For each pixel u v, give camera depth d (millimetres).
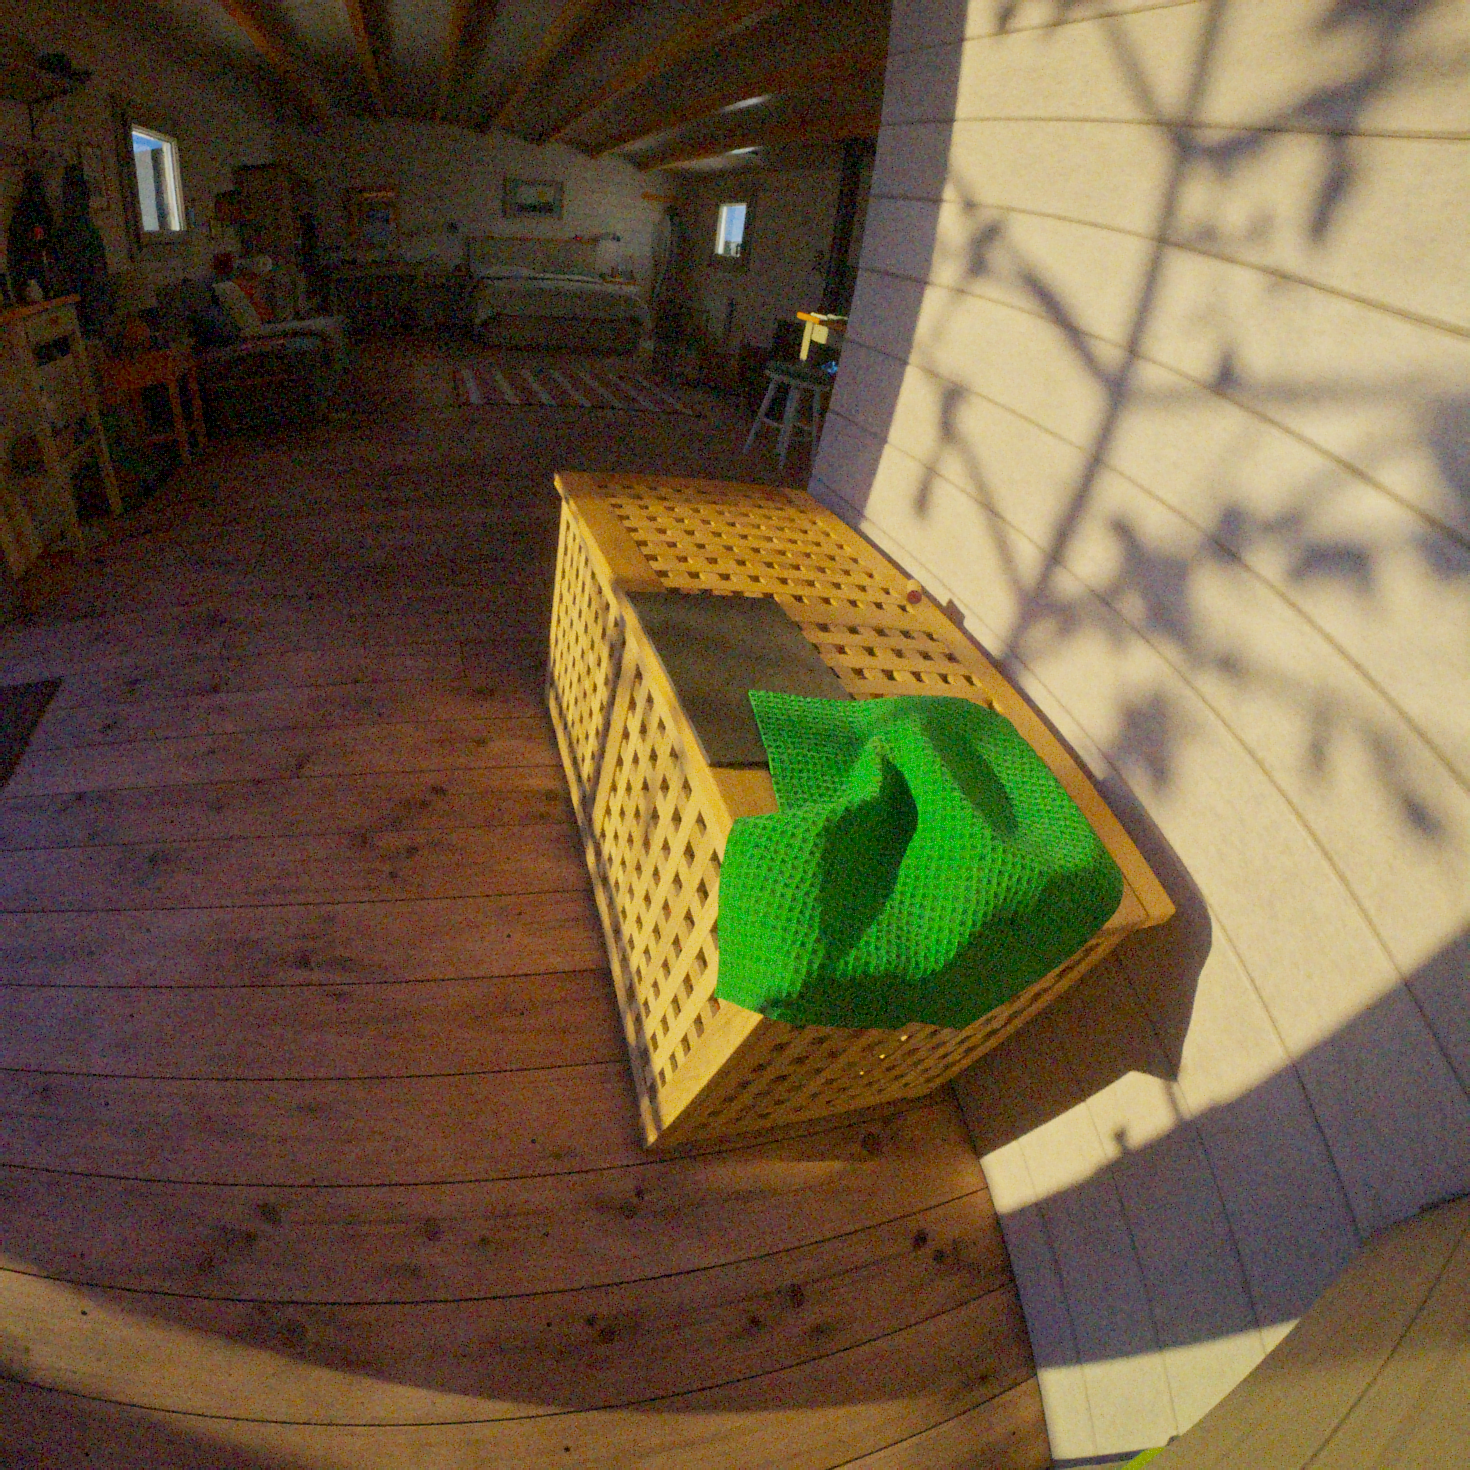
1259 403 247
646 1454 541
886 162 599
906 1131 782
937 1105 802
